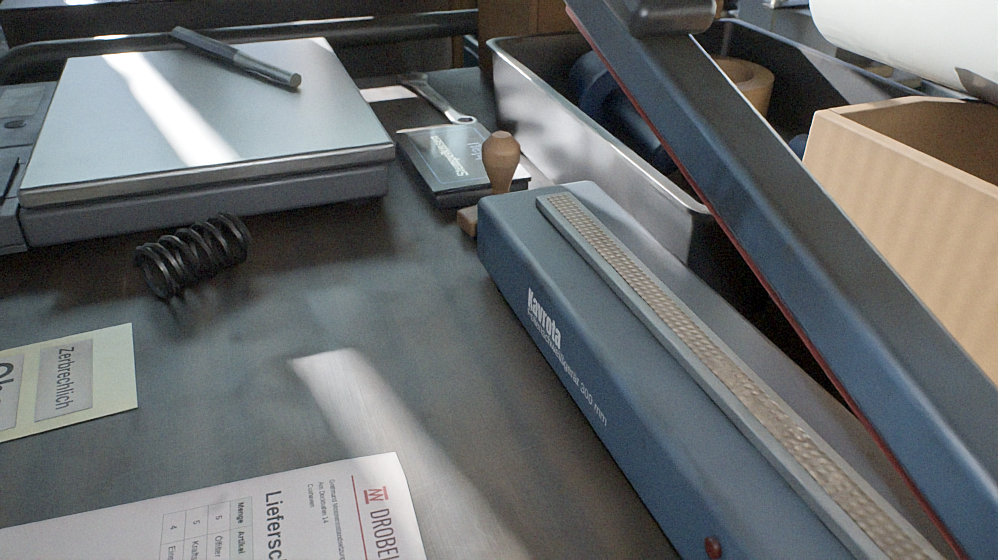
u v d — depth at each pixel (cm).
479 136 62.0
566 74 68.5
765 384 29.6
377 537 30.1
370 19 78.4
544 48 66.6
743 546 24.3
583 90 63.4
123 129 53.2
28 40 80.0
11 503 31.5
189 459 33.7
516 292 40.9
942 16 34.6
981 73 34.2
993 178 40.5
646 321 33.6
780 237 23.7
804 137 57.4
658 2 28.6
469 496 32.1
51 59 69.3
